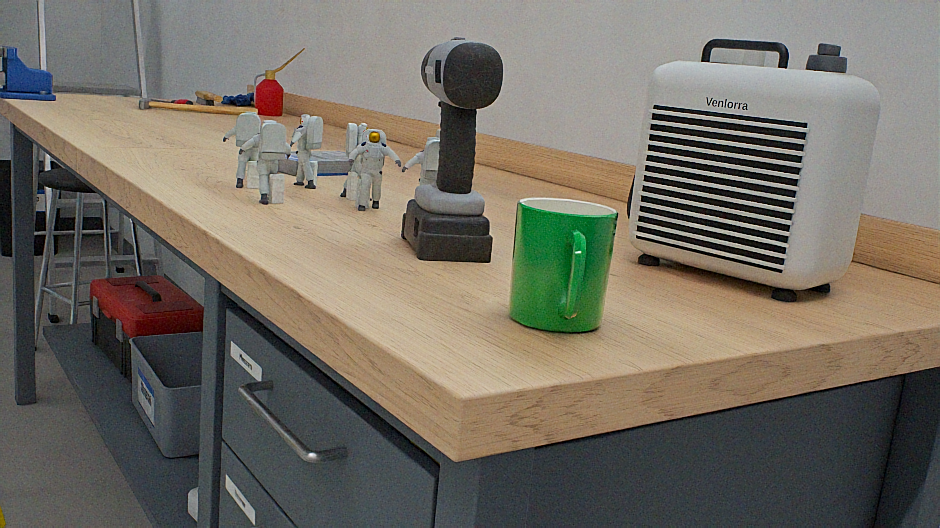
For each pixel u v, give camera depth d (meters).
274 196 1.166
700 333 0.755
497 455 0.639
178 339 2.223
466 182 0.936
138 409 2.119
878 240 1.111
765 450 0.901
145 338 2.180
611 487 0.788
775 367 0.735
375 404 0.768
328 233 1.015
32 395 2.667
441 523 0.677
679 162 0.946
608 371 0.637
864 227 1.126
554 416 0.611
